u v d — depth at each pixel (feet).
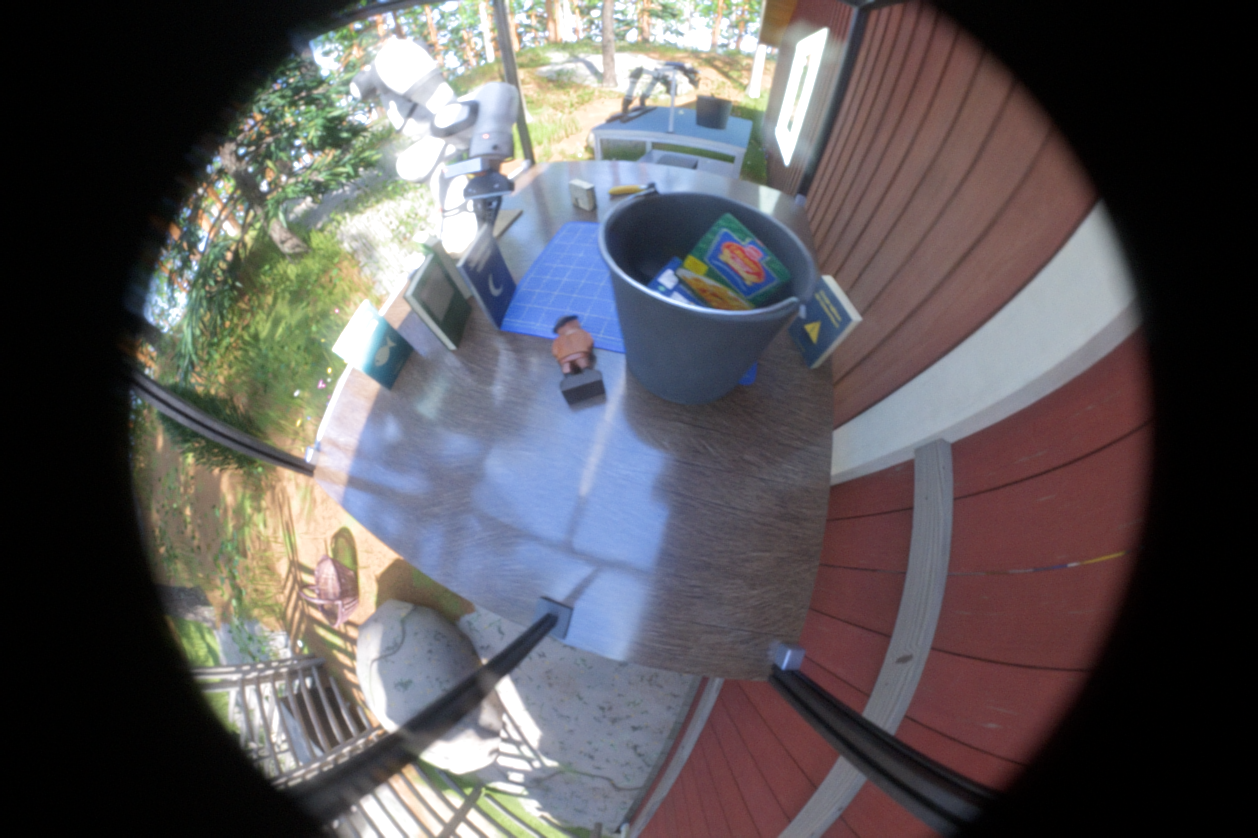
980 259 0.665
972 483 0.813
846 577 1.645
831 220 2.740
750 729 1.653
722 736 1.956
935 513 0.957
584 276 2.117
